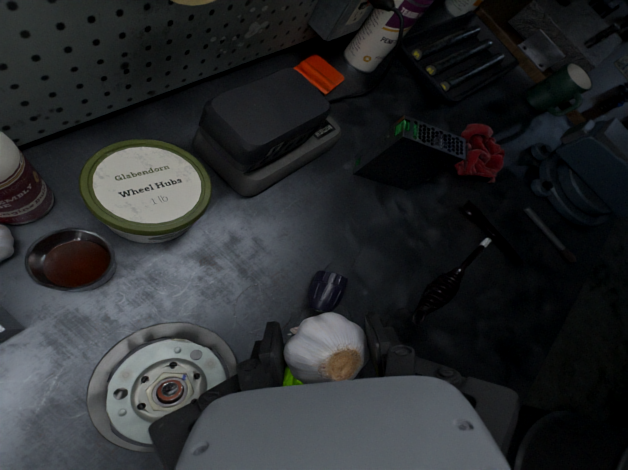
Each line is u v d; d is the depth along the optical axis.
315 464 0.097
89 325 0.350
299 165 0.477
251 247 0.441
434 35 0.736
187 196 0.348
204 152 0.430
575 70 0.767
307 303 0.446
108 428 0.307
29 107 0.321
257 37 0.463
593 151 0.648
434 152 0.456
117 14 0.292
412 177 0.527
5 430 0.303
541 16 0.827
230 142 0.343
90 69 0.327
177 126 0.455
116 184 0.325
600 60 0.851
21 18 0.245
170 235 0.370
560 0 0.859
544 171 0.720
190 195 0.349
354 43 0.585
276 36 0.492
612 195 0.679
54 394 0.323
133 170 0.335
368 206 0.533
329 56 0.604
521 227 0.657
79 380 0.333
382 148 0.473
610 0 0.824
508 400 0.135
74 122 0.380
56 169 0.384
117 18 0.296
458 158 0.462
